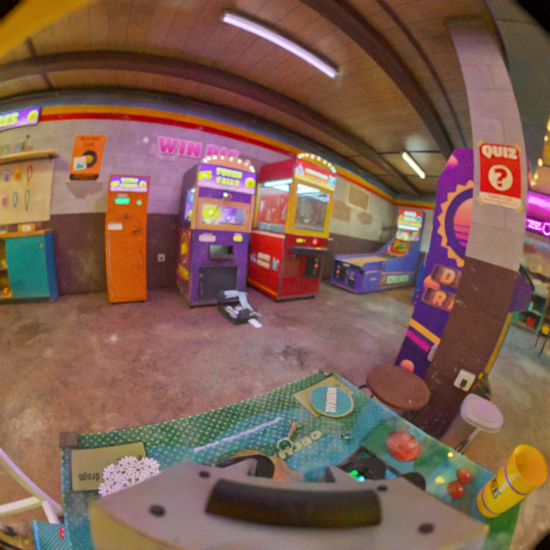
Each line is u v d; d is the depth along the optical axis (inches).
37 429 20.89
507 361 62.32
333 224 175.33
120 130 75.32
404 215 208.57
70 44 22.43
